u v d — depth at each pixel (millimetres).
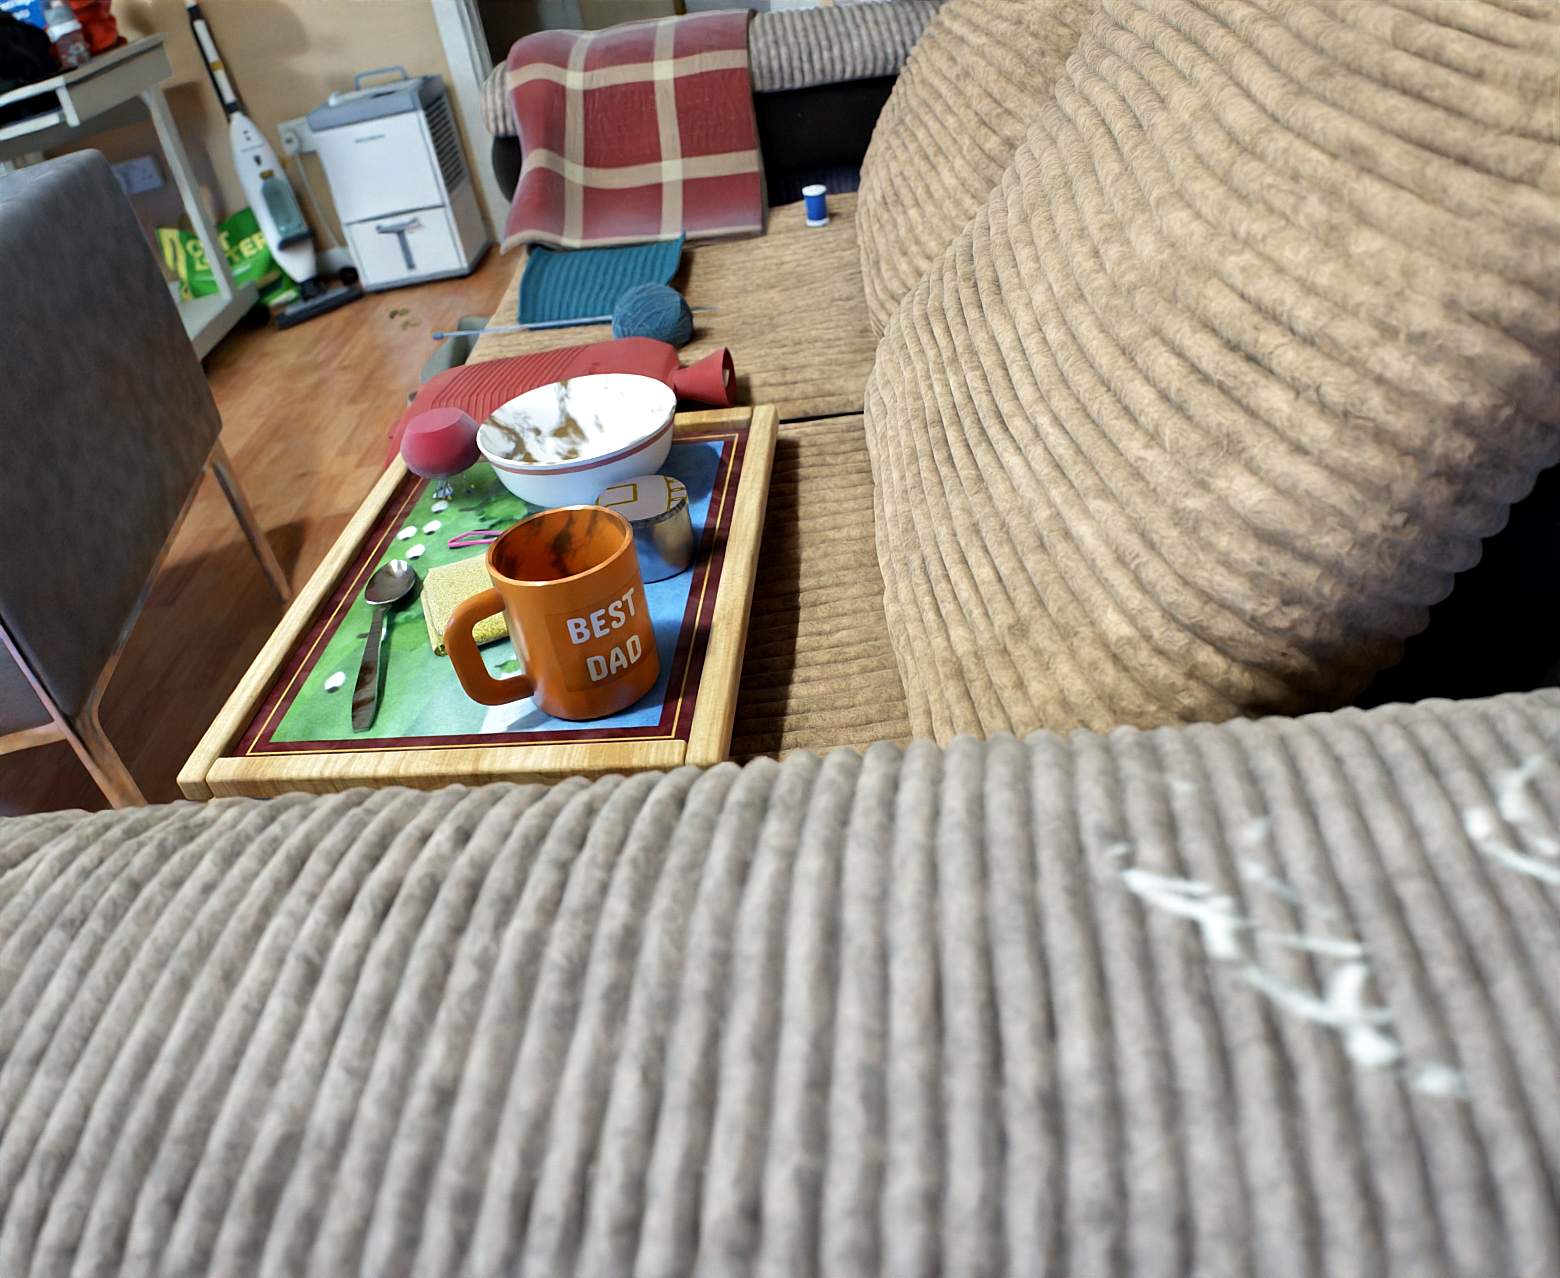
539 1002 297
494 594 610
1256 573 435
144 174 2970
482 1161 266
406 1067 289
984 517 561
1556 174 334
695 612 725
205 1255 258
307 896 345
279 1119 281
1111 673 477
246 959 327
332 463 2153
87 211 1282
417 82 2704
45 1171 275
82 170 1291
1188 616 452
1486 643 485
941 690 555
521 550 655
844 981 291
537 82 1454
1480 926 266
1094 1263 229
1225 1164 238
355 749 656
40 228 1162
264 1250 258
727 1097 268
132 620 1257
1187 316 471
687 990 294
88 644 1124
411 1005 300
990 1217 240
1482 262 356
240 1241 257
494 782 617
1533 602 453
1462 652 505
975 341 615
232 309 2758
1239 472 439
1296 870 292
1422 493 397
